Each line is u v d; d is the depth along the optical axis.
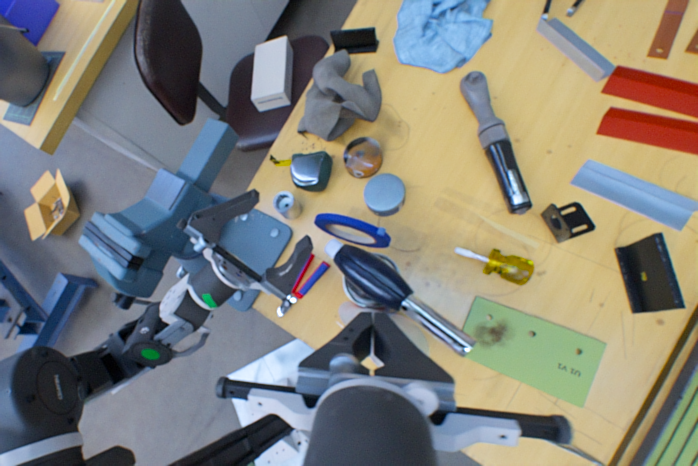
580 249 0.440
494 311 0.457
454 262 0.500
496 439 0.147
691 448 0.382
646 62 0.453
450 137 0.542
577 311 0.427
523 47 0.527
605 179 0.443
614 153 0.447
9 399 0.294
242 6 1.445
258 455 0.613
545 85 0.502
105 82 1.151
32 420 0.301
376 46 0.626
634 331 0.399
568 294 0.435
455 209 0.515
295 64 1.149
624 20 0.476
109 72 1.145
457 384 0.463
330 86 0.557
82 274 2.087
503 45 0.540
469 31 0.551
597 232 0.436
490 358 0.446
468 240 0.498
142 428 1.656
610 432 0.387
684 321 0.382
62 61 1.114
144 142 1.383
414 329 0.377
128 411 1.713
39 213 2.247
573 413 0.406
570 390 0.405
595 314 0.419
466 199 0.512
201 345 0.477
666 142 0.423
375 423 0.126
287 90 1.090
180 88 1.008
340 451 0.117
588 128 0.466
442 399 0.159
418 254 0.523
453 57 0.560
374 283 0.308
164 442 1.589
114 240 0.524
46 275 2.234
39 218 2.230
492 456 0.429
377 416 0.129
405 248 0.532
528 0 0.540
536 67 0.512
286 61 1.092
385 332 0.218
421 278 0.513
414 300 0.296
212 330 1.620
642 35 0.462
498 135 0.479
